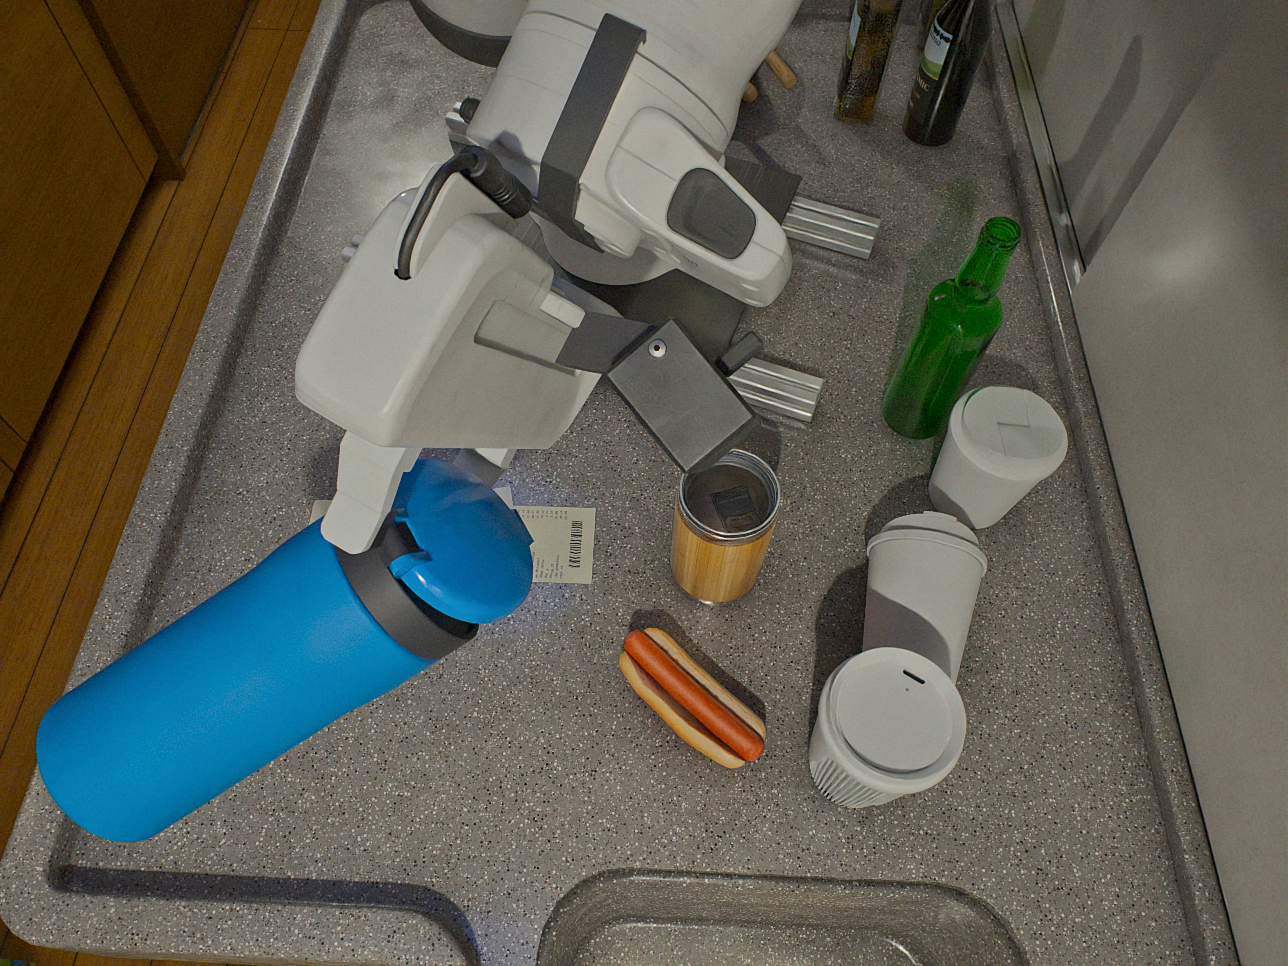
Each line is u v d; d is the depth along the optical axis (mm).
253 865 633
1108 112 870
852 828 655
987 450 688
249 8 2646
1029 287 923
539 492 789
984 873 641
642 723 689
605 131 305
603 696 699
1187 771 659
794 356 871
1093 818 662
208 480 787
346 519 316
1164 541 704
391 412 261
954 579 668
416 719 687
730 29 315
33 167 1770
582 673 708
